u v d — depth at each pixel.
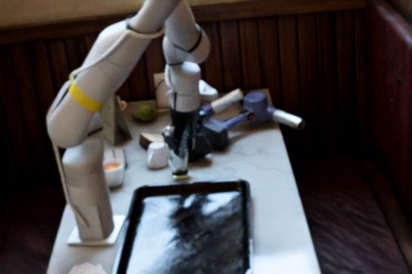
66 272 1.514
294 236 1.561
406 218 2.125
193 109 1.667
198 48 1.525
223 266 1.480
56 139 1.485
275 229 1.594
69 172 1.536
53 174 2.503
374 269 1.860
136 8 2.244
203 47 1.540
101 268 1.502
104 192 1.580
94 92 1.399
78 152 1.549
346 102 2.419
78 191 1.551
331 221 2.090
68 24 2.236
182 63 1.573
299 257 1.489
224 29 2.284
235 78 2.363
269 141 2.001
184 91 1.623
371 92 2.246
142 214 1.700
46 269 1.998
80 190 1.549
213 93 1.689
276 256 1.500
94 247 1.594
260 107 2.057
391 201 2.221
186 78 1.599
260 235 1.578
